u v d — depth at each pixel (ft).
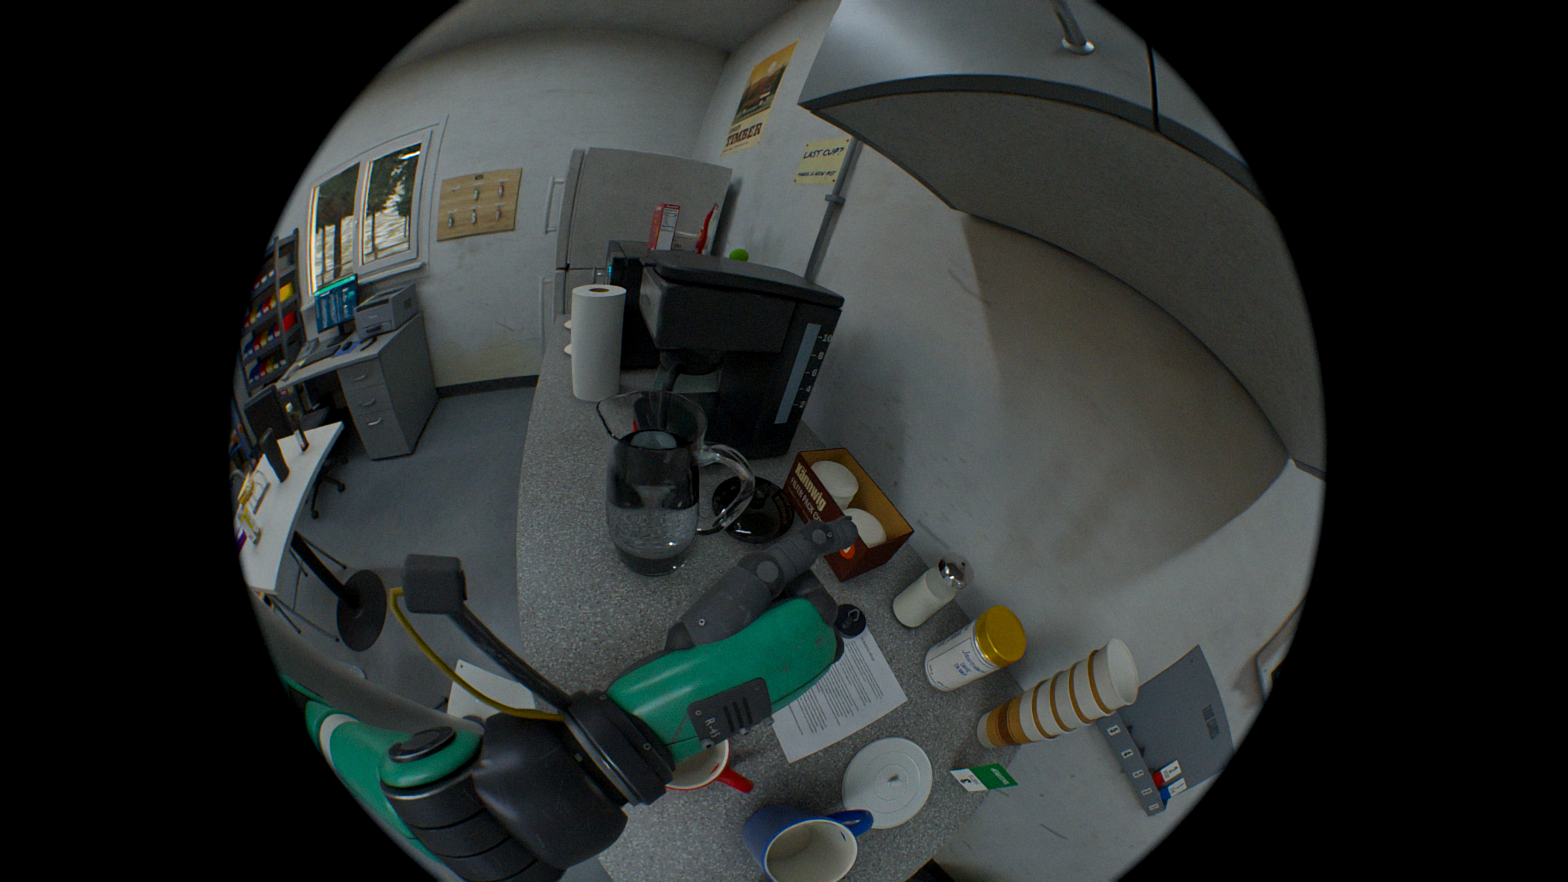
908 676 1.101
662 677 0.361
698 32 2.182
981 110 0.332
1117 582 0.781
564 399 1.907
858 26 0.324
